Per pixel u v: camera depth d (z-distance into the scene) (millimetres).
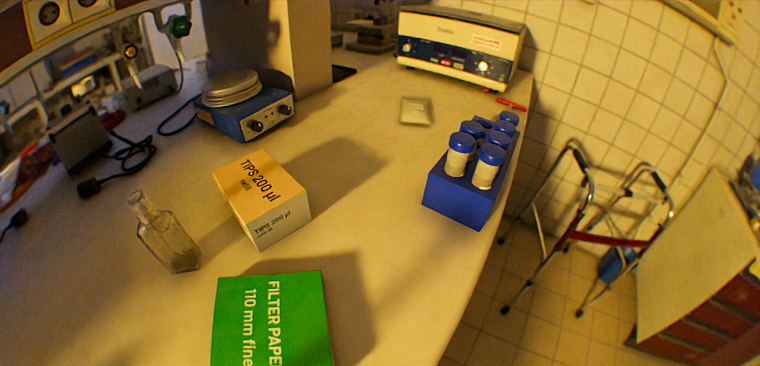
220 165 454
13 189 321
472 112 643
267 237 316
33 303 160
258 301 246
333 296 280
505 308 1028
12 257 194
